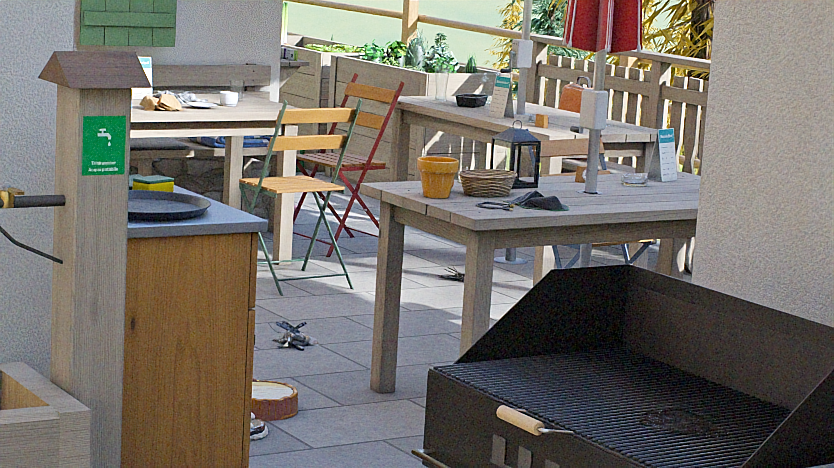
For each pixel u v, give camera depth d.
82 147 3.873
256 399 5.991
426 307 7.861
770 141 3.728
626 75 9.913
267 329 7.282
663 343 3.563
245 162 9.663
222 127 8.311
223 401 4.686
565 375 3.405
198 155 9.069
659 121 9.623
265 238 9.249
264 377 6.544
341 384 6.511
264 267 8.514
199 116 8.158
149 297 4.518
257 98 8.894
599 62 6.348
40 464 3.792
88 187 3.898
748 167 3.788
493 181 6.179
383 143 10.920
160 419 4.597
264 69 9.595
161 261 4.517
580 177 6.679
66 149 3.913
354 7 13.617
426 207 5.999
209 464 4.698
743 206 3.807
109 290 3.968
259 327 7.308
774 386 3.298
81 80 3.829
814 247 3.633
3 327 4.239
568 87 9.628
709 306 3.443
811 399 2.874
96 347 3.977
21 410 3.795
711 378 3.446
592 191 6.430
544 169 8.222
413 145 10.629
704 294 3.454
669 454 2.933
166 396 4.594
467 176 6.167
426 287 8.279
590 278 3.598
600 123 6.380
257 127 8.408
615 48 6.311
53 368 4.042
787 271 3.702
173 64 9.365
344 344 7.109
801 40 3.638
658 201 6.344
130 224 4.471
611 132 8.341
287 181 8.197
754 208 3.778
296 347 6.995
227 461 4.725
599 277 3.610
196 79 9.394
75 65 3.858
